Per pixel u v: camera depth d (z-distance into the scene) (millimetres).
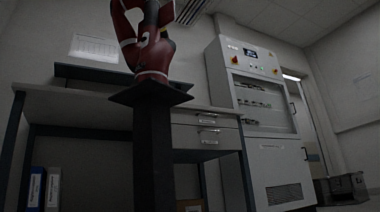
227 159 1863
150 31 995
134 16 2270
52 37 1743
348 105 3006
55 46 1724
